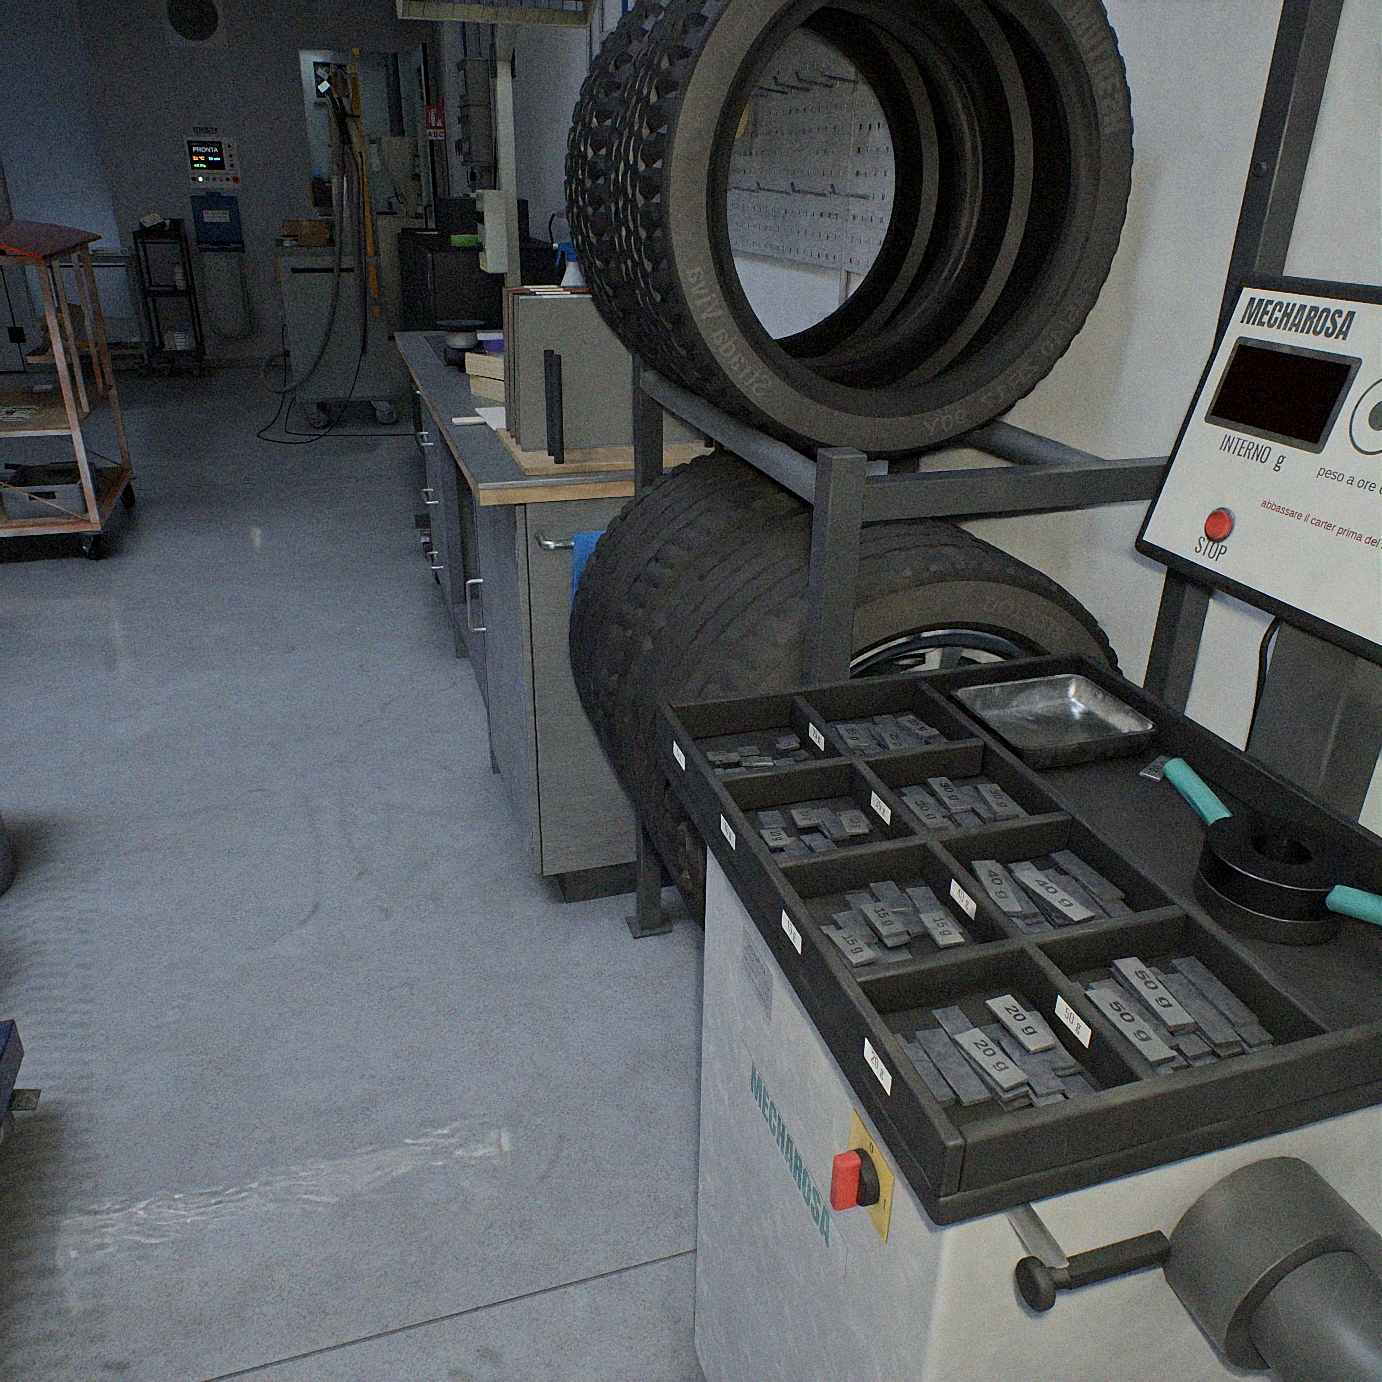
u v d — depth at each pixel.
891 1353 0.793
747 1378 1.179
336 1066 1.887
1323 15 1.087
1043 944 0.751
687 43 1.148
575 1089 1.848
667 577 1.575
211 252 8.066
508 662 2.266
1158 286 1.380
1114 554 1.516
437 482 3.435
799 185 2.310
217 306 8.229
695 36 1.144
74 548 4.391
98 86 7.487
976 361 1.396
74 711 3.089
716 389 1.313
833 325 1.789
